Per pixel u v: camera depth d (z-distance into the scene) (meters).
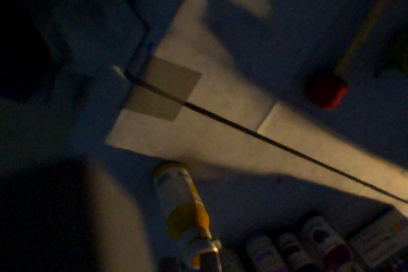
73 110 1.017
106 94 0.278
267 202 0.396
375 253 0.473
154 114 0.280
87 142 0.287
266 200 0.394
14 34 0.827
